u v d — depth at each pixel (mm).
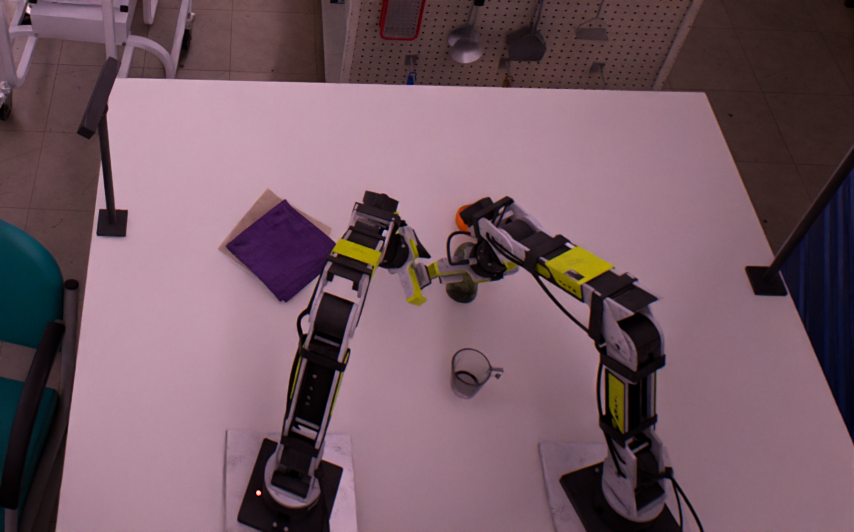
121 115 2346
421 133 2302
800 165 3331
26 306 2240
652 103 2358
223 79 3618
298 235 2100
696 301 2000
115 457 1796
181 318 1984
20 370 2855
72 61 3686
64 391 2344
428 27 2787
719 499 1737
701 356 1919
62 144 3419
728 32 3761
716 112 3492
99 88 1852
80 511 1732
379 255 1654
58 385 2823
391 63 2893
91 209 3234
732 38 3739
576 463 1764
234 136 2300
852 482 1755
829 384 2272
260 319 1981
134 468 1782
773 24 3788
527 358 1919
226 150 2273
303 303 2004
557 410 1848
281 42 3744
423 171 2227
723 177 2209
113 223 2121
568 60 2842
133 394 1876
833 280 2404
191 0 3639
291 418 1625
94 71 3651
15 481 2004
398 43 2836
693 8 2670
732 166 2230
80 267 3086
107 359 1925
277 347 1939
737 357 1917
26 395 2051
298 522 1685
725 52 3690
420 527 1709
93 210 3231
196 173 2229
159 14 3853
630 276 1534
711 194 2178
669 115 2333
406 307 1996
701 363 1909
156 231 2125
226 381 1893
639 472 1599
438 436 1817
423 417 1841
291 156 2259
